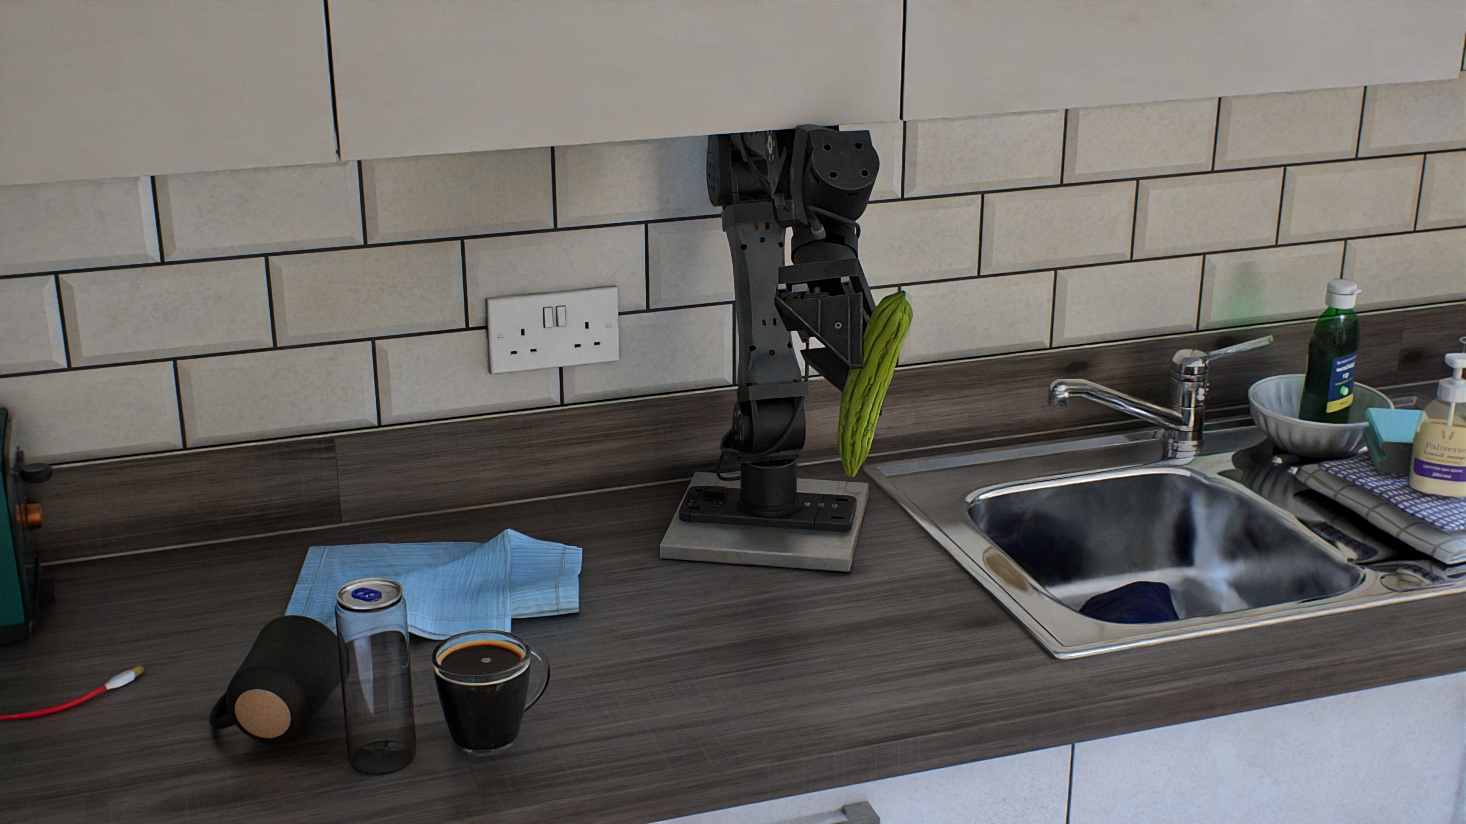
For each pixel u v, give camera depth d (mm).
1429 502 1981
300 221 1888
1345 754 1795
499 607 1783
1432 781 1846
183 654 1735
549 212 1973
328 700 1653
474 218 1945
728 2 1555
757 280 1918
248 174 1855
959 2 1623
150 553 1942
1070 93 1689
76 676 1696
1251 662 1717
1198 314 2290
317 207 1888
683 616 1804
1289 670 1705
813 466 2161
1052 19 1657
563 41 1522
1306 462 2195
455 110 1513
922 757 1602
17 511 1717
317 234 1898
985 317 2187
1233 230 2256
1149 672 1699
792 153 1636
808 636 1765
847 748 1576
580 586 1866
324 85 1473
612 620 1797
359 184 1900
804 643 1752
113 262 1846
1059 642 1759
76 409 1882
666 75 1560
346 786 1522
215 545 1960
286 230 1886
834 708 1638
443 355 1987
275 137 1475
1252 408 2217
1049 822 1705
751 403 1904
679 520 1976
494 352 1995
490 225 1954
